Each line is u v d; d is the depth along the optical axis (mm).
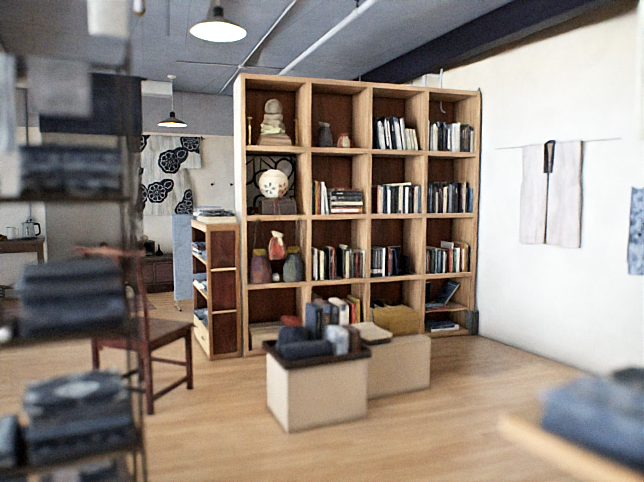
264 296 4462
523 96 4110
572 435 1127
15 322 1854
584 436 1114
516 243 4259
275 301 4498
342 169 4563
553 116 3864
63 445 1764
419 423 2901
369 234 4290
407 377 3349
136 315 1799
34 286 1654
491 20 3799
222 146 7317
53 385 1892
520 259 4229
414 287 4618
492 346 4349
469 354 4140
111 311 1796
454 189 4537
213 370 3766
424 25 4174
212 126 7216
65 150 1797
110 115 3555
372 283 4772
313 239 4547
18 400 3157
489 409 3080
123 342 2983
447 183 4521
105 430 1814
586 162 3634
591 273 3642
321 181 4514
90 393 1812
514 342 4324
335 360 2834
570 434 1132
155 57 5180
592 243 3624
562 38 3746
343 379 2896
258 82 3988
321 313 3054
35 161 1752
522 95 4119
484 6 3708
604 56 3454
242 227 3950
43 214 6262
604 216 3529
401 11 3848
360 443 2670
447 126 4565
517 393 3321
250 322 4447
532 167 3995
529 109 4064
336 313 3094
